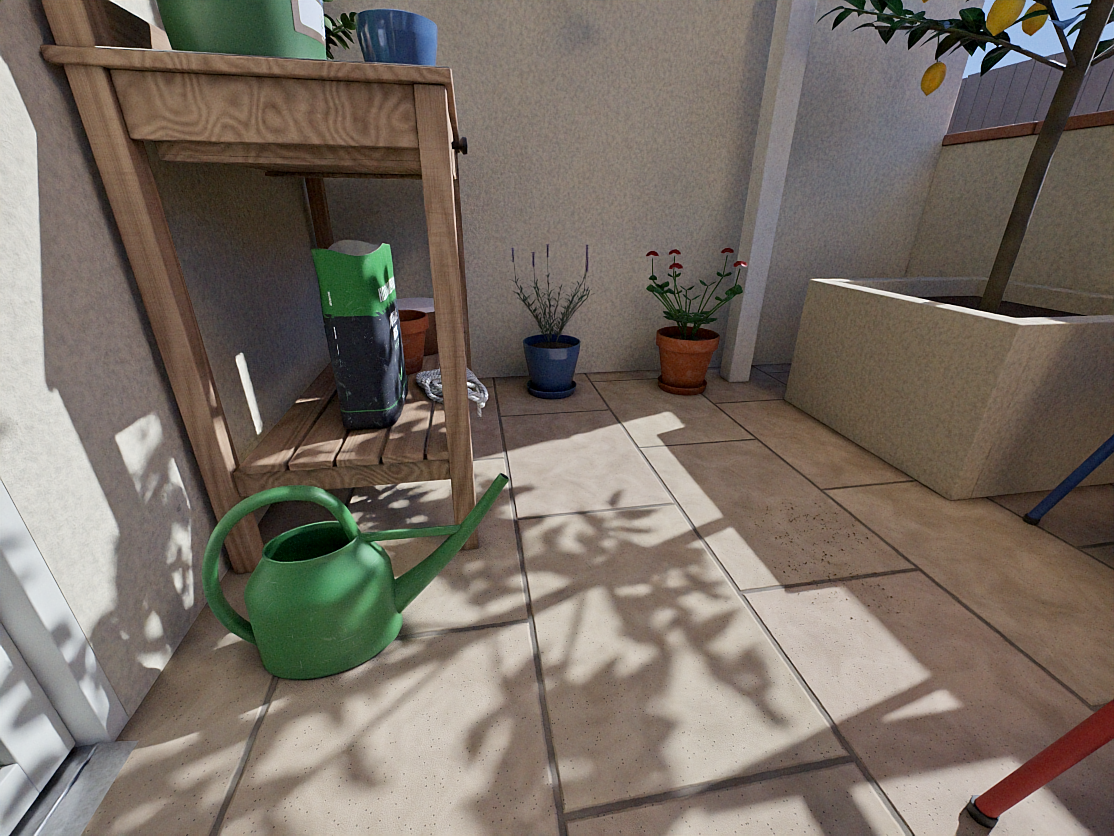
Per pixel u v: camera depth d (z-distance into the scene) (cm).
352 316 89.3
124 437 69.4
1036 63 380.3
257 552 93.9
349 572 70.6
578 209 182.1
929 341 122.6
